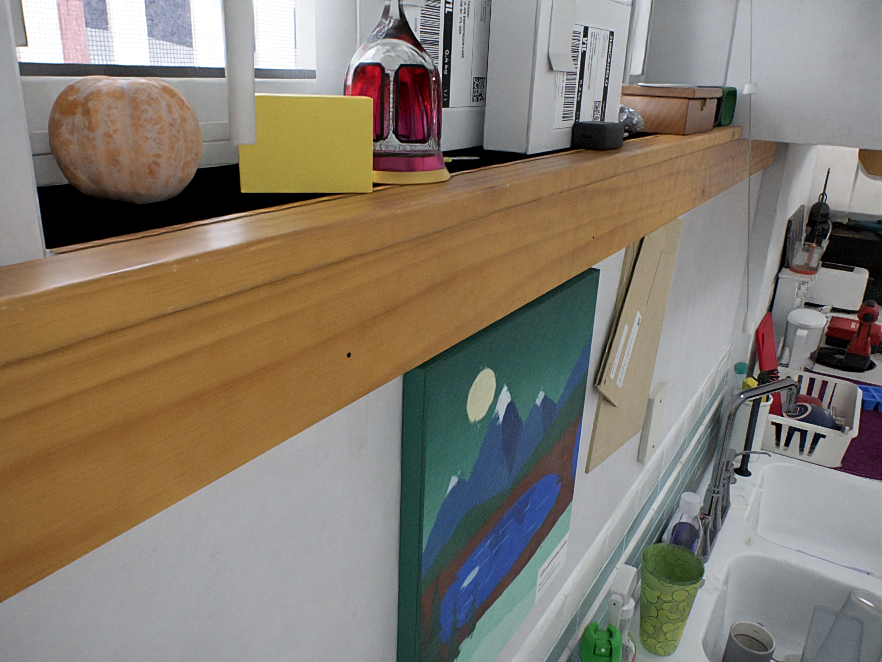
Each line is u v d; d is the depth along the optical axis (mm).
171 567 332
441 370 474
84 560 290
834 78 1048
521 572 707
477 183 442
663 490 1371
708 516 1383
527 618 829
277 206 347
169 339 278
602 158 606
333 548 446
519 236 537
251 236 286
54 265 236
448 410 495
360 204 361
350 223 328
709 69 1142
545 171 511
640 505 1207
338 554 452
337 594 461
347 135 378
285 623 419
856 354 2401
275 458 379
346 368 383
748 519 1584
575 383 726
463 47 595
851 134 1056
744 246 1681
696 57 1148
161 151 316
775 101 1097
